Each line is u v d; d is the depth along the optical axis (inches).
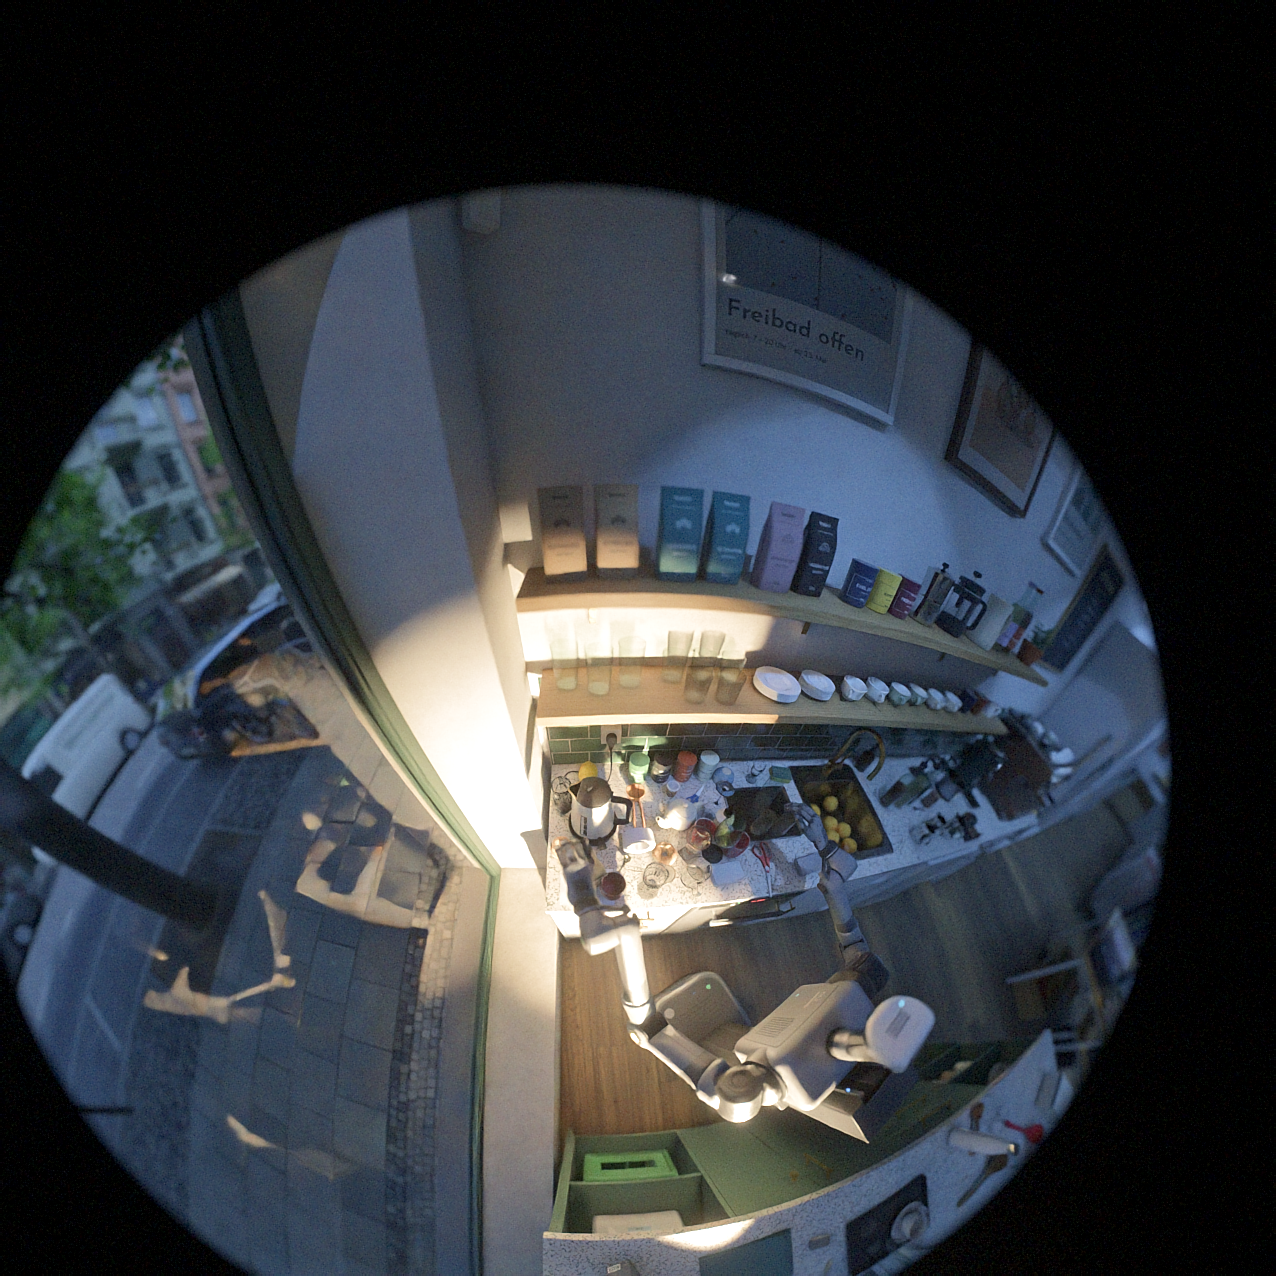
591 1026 53.97
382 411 8.61
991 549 13.85
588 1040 52.10
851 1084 12.62
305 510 12.05
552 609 21.96
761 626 30.85
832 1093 13.20
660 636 33.16
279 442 7.99
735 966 58.65
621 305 7.77
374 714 23.97
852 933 26.82
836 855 27.13
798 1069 14.42
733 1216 12.23
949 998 38.39
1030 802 30.33
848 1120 9.97
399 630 20.41
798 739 45.49
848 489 16.59
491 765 33.70
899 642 28.71
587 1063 48.97
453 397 10.20
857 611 20.89
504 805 40.43
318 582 14.95
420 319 4.85
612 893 37.75
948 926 50.27
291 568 13.44
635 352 11.02
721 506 17.80
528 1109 32.42
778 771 46.48
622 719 31.25
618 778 49.31
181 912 55.03
